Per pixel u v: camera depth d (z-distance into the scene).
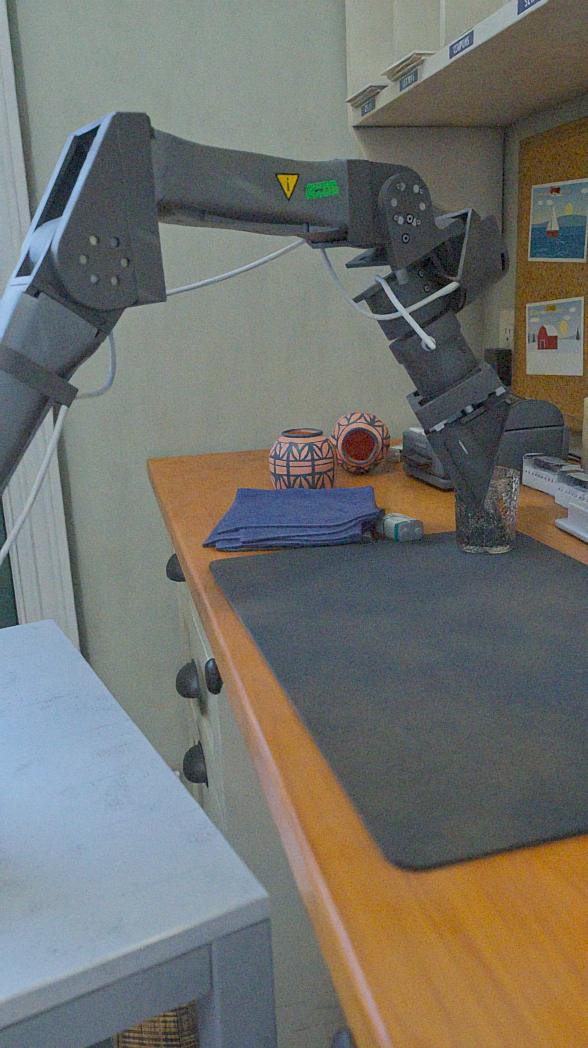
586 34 0.810
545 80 0.991
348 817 0.397
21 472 1.287
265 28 1.227
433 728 0.466
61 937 0.424
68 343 0.549
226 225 0.617
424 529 0.860
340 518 0.842
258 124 1.258
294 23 1.235
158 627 1.418
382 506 0.957
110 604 1.389
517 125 1.245
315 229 0.638
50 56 1.173
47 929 0.429
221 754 0.957
